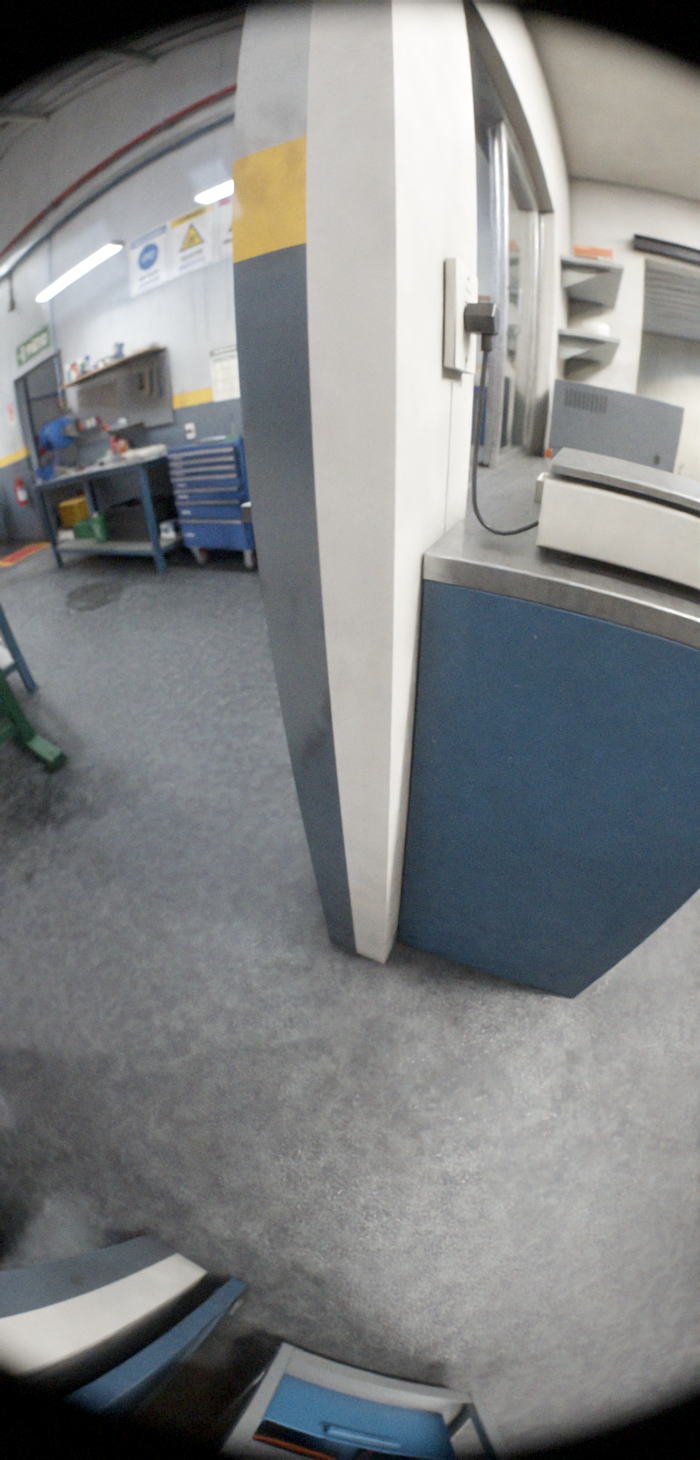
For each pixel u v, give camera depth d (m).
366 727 0.507
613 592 0.363
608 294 1.178
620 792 0.493
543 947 0.793
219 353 2.329
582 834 0.562
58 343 2.538
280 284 0.230
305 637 0.461
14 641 1.729
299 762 0.606
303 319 0.248
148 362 2.500
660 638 0.364
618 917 0.641
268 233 0.197
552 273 0.881
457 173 0.194
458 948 0.940
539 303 0.976
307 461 0.334
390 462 0.309
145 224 1.591
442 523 0.460
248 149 0.132
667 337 3.436
